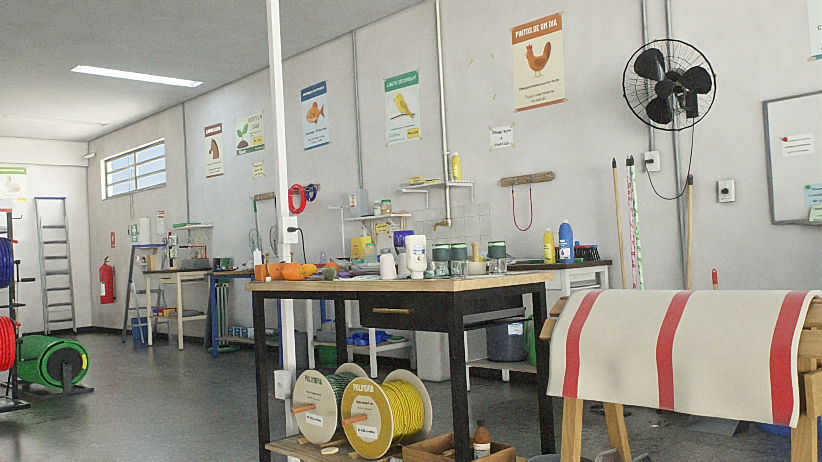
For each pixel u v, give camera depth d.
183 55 6.828
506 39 5.078
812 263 3.658
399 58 5.903
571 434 1.938
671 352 1.692
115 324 10.487
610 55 4.476
